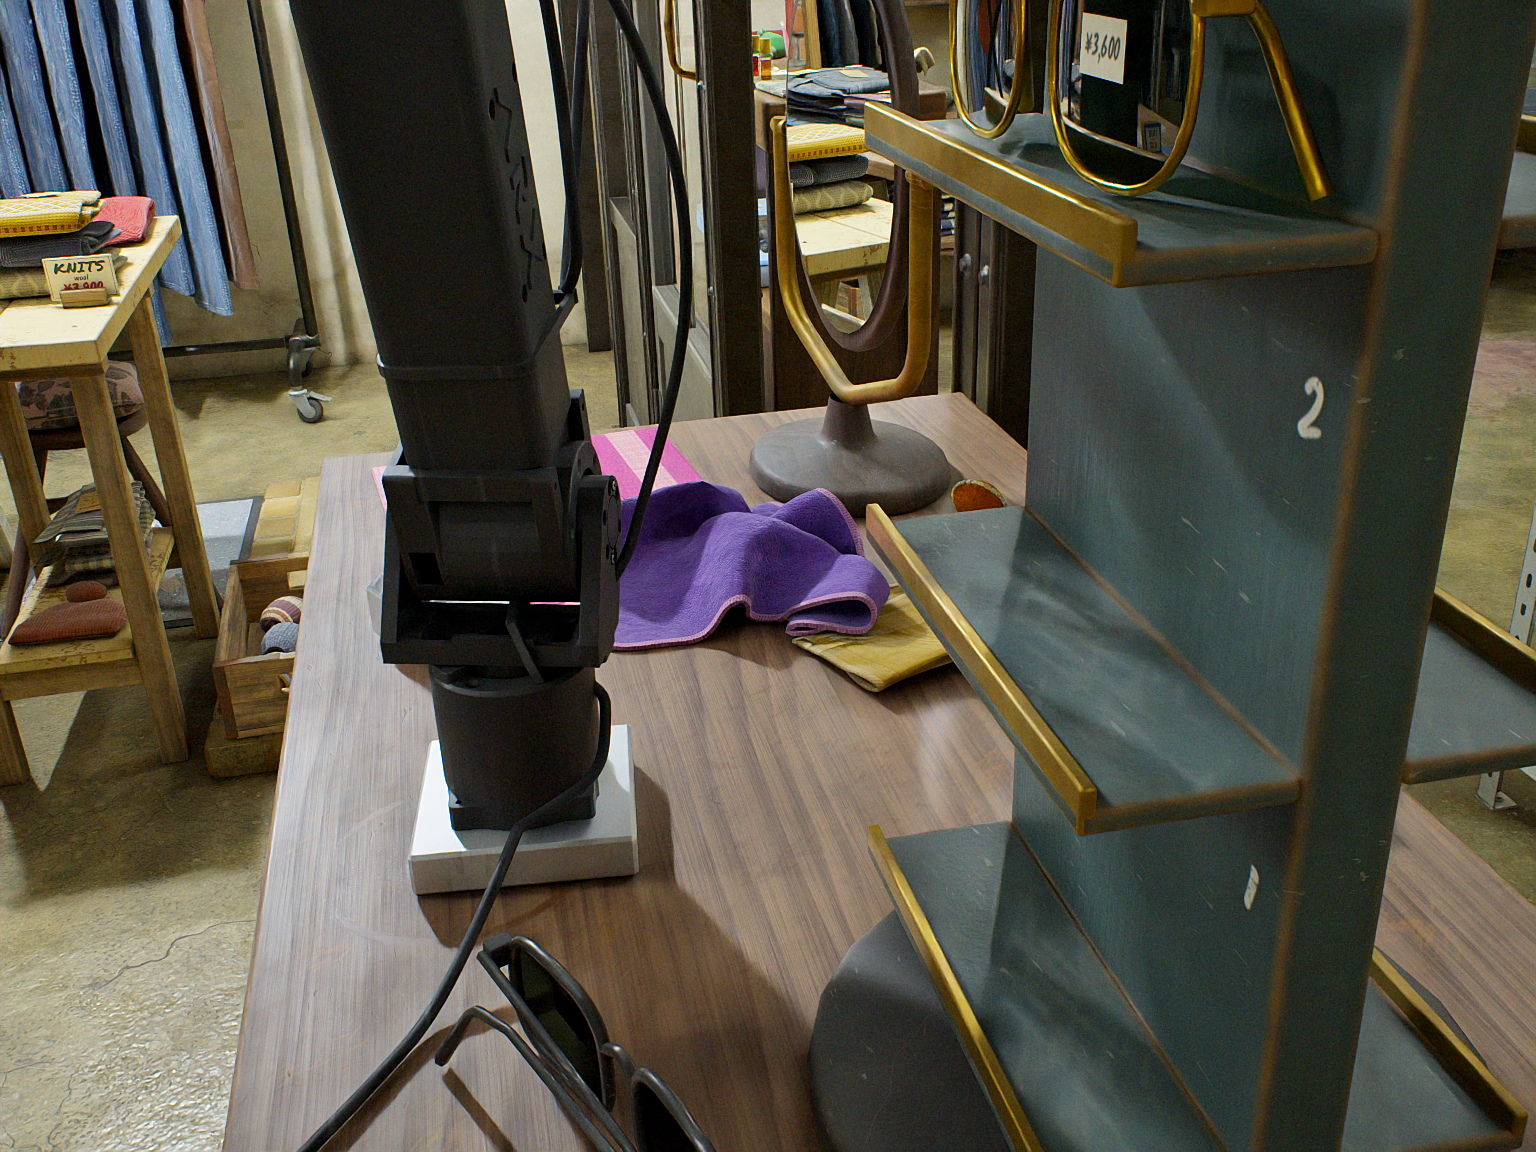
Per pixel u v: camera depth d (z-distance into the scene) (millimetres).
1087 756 327
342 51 425
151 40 3455
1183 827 375
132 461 2699
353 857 576
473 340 481
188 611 2799
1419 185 264
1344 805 321
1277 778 317
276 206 4017
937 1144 418
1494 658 360
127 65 3446
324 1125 446
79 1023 1800
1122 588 393
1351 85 271
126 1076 1716
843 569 740
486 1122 451
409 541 529
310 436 3688
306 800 614
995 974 435
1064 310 408
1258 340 312
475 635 537
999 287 1011
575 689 546
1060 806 317
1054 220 282
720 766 625
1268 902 337
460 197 450
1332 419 289
